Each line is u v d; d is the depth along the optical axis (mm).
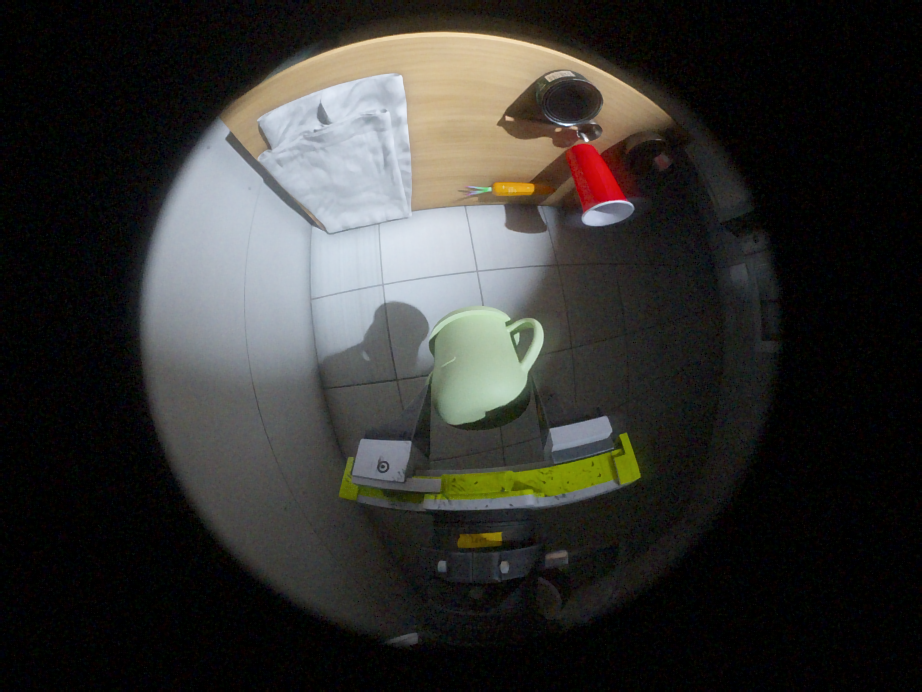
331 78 92
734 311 529
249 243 217
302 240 390
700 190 539
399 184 323
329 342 431
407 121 199
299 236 375
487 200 450
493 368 155
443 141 252
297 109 111
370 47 68
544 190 377
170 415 60
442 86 148
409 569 428
